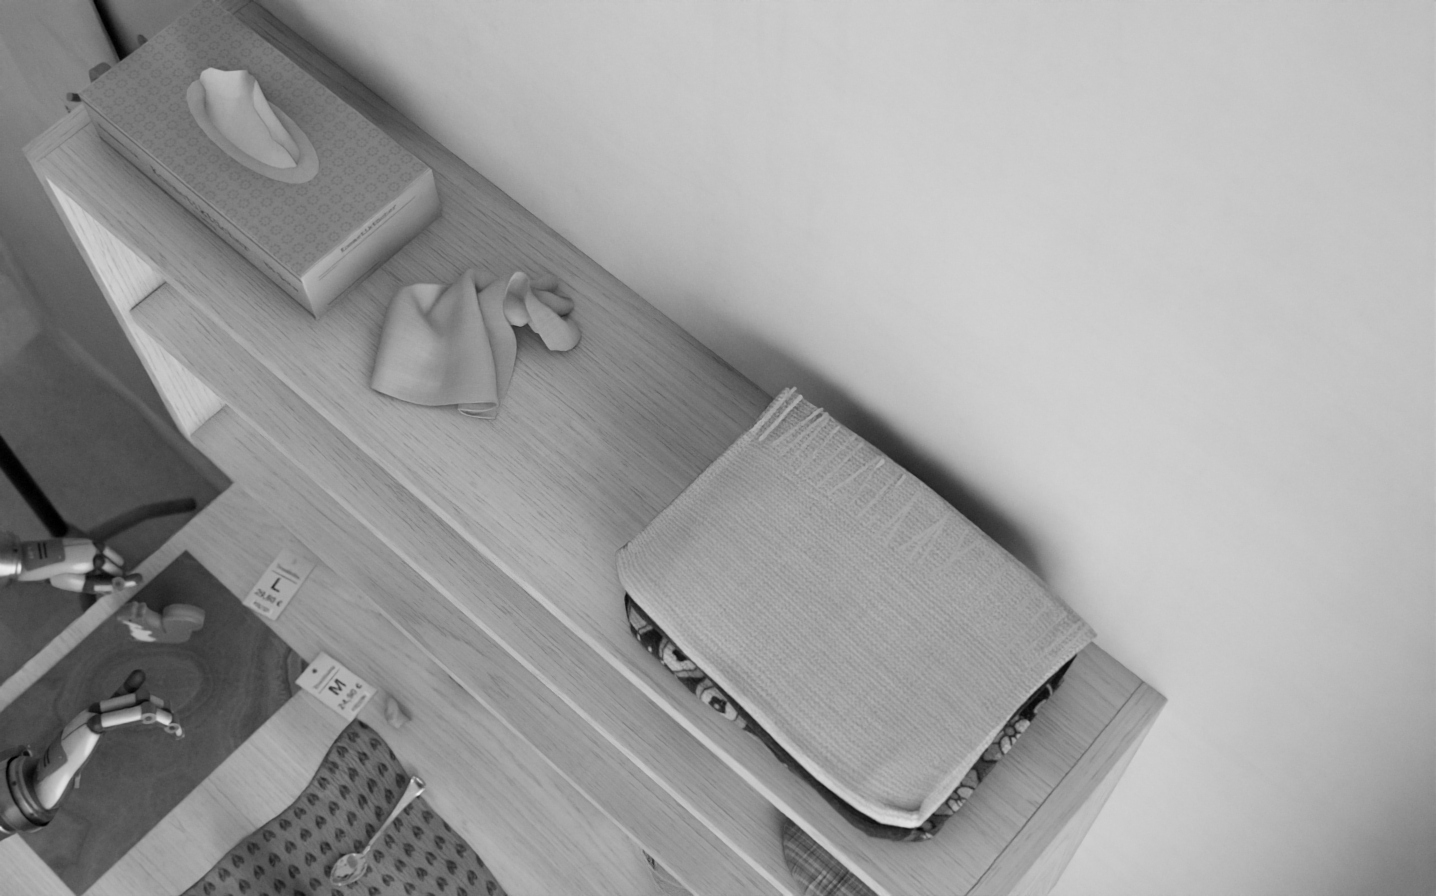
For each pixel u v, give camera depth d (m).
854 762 0.959
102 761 1.944
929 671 0.984
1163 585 0.975
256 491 1.588
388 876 1.883
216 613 2.026
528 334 1.191
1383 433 0.752
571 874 1.883
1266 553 0.880
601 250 1.199
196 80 1.229
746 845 1.229
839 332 1.038
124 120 1.213
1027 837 1.027
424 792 1.927
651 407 1.164
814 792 1.040
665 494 1.134
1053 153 0.779
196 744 1.953
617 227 1.155
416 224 1.219
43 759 1.518
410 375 1.168
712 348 1.182
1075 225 0.804
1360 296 0.704
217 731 1.960
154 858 1.894
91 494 2.976
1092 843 1.318
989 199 0.837
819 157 0.919
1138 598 1.006
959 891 1.012
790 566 1.013
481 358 1.164
